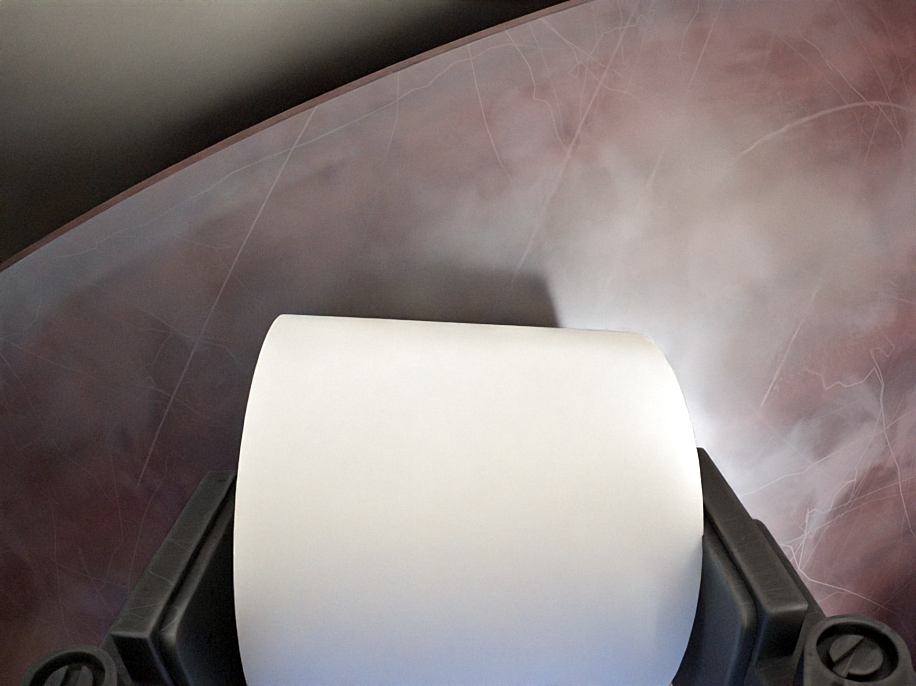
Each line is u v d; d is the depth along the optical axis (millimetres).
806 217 141
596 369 90
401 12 407
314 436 78
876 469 152
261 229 130
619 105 134
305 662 75
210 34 310
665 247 139
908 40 139
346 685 77
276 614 73
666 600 77
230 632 82
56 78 263
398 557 74
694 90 135
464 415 82
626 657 79
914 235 145
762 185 139
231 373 133
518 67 131
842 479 151
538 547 76
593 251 137
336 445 78
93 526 134
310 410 80
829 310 145
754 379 145
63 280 127
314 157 129
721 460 147
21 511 132
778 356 145
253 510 73
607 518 78
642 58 133
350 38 417
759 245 141
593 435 82
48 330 128
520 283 137
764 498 149
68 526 133
